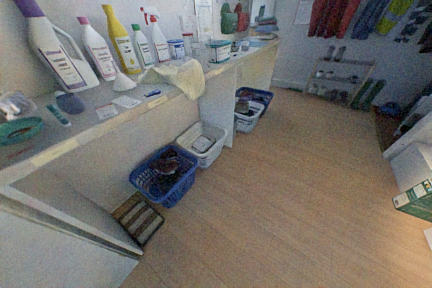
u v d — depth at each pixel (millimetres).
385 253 863
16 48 504
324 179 1246
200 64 697
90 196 907
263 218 1026
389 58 1830
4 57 492
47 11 529
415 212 987
